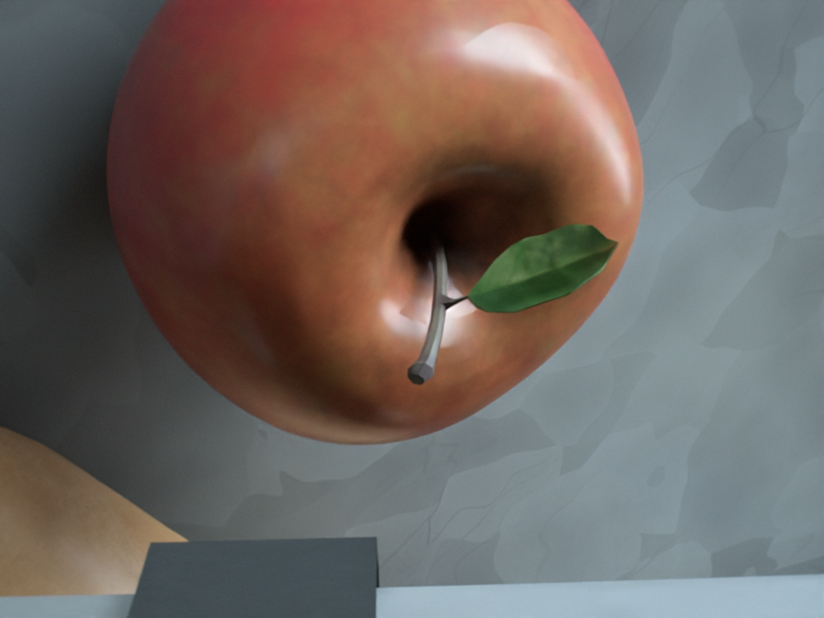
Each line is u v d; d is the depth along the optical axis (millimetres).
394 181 176
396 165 176
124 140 188
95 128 217
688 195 271
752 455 310
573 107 183
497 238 191
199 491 254
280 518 264
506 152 180
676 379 290
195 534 258
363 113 174
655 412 292
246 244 176
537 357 199
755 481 314
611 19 247
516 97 179
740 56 262
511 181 184
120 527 219
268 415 194
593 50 191
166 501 252
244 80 177
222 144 176
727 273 284
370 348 184
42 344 229
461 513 282
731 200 276
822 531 331
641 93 256
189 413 246
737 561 323
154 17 196
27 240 221
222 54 179
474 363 193
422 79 175
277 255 176
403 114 175
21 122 212
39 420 235
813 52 268
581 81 184
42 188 218
